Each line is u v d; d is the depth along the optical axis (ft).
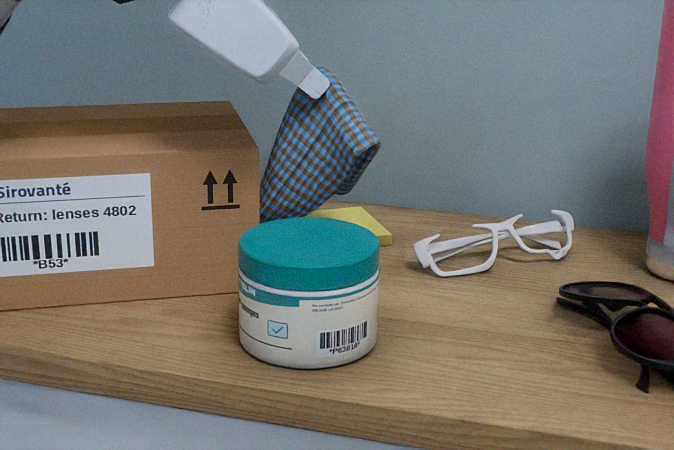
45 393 2.212
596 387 2.023
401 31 2.949
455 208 3.076
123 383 2.096
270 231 2.174
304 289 2.007
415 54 2.959
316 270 1.998
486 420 1.896
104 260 2.326
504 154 2.981
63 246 2.294
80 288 2.335
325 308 2.025
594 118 2.875
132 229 2.317
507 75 2.905
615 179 2.914
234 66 2.095
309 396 1.981
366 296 2.077
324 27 3.009
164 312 2.326
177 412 2.130
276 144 2.510
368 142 2.397
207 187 2.325
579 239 2.826
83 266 2.320
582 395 1.992
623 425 1.887
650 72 2.794
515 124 2.943
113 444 2.205
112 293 2.357
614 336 2.063
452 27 2.905
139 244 2.333
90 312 2.319
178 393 2.066
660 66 2.417
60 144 2.312
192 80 3.181
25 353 2.142
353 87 3.043
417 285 2.499
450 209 3.081
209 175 2.316
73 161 2.235
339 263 2.008
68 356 2.116
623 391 2.010
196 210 2.337
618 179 2.911
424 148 3.042
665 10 2.387
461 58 2.926
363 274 2.054
